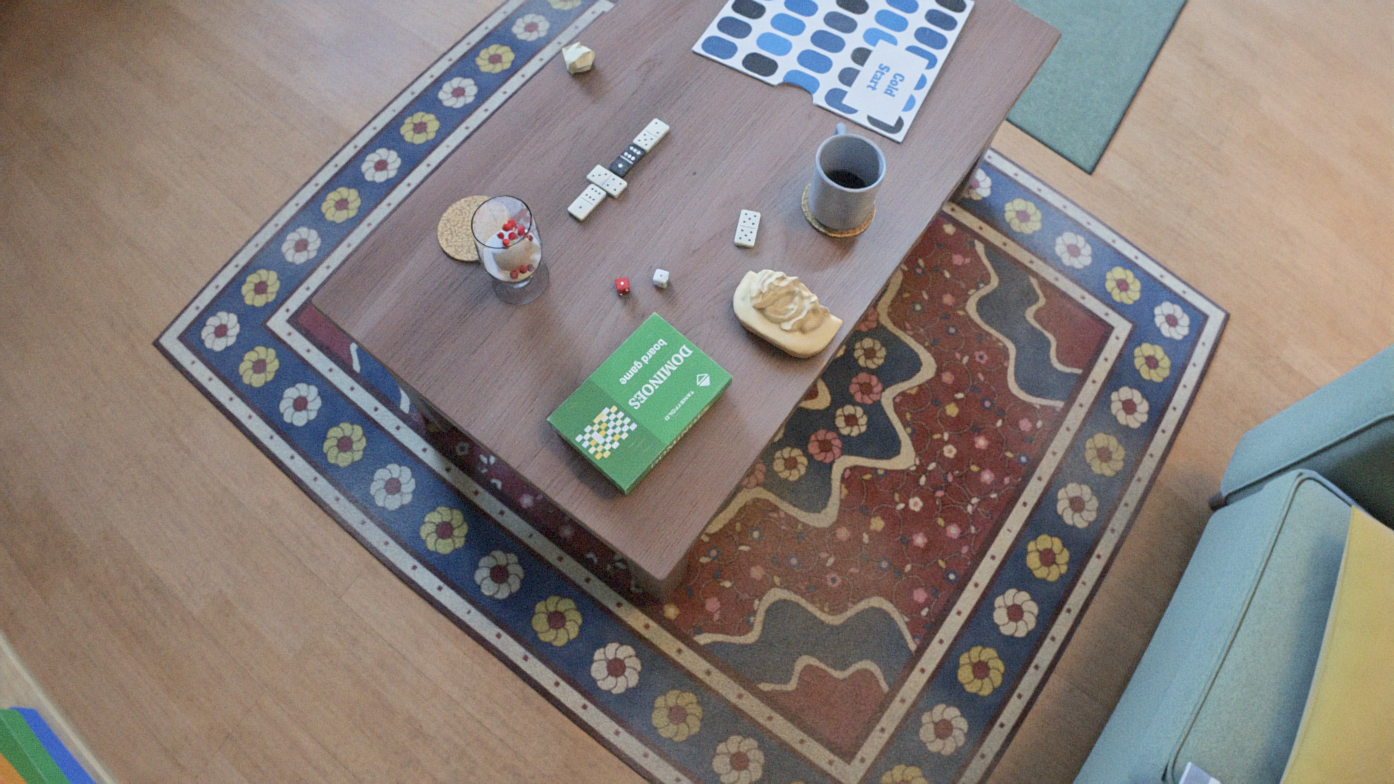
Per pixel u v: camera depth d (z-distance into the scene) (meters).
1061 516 1.370
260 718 1.222
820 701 1.258
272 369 1.432
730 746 1.231
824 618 1.305
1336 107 1.750
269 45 1.714
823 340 0.977
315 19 1.741
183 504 1.343
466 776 1.207
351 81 1.674
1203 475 1.406
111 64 1.703
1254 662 0.884
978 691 1.265
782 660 1.280
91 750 1.172
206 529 1.329
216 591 1.292
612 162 1.085
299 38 1.721
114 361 1.435
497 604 1.300
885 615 1.308
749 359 0.999
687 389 0.941
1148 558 1.351
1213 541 1.163
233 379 1.423
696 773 1.216
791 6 1.199
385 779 1.199
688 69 1.155
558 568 1.324
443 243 1.041
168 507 1.340
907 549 1.347
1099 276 1.540
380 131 1.620
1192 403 1.454
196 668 1.244
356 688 1.248
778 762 1.224
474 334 1.002
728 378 0.947
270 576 1.306
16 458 1.358
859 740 1.237
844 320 1.020
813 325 0.974
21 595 1.267
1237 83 1.753
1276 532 0.954
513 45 1.704
